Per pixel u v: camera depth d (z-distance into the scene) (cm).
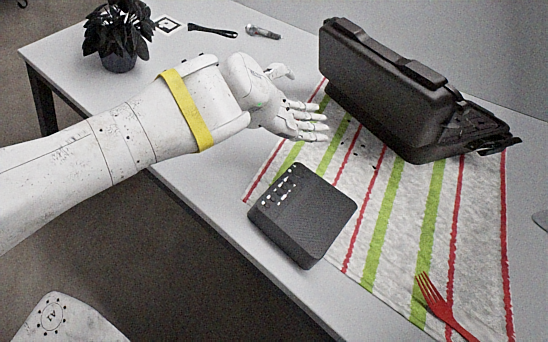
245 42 98.0
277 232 52.1
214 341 101.4
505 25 75.1
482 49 78.9
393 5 85.8
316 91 82.0
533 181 66.4
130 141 34.2
